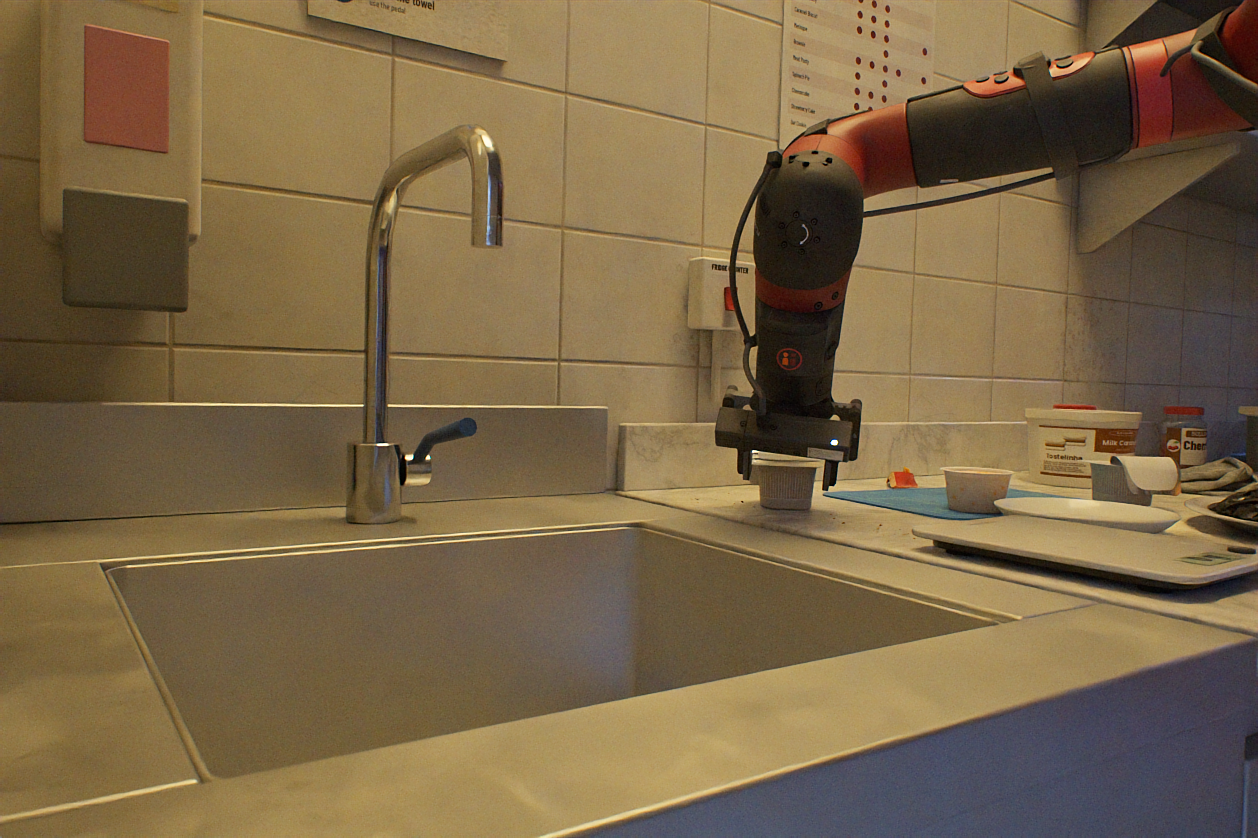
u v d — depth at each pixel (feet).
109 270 2.328
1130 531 2.542
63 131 2.304
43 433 2.527
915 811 1.179
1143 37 5.597
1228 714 1.646
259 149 2.867
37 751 1.045
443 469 3.171
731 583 2.479
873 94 4.323
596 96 3.520
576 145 3.482
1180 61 2.540
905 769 1.164
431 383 3.212
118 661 1.370
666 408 3.771
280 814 0.914
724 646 2.502
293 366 2.954
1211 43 2.465
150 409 2.668
